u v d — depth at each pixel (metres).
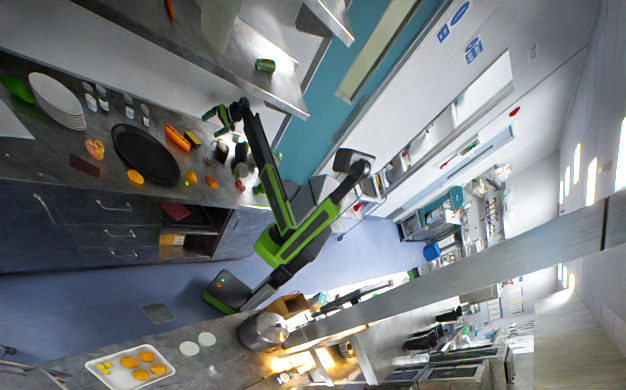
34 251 1.201
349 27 0.962
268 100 1.097
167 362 1.136
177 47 0.804
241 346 1.445
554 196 4.966
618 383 1.238
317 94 1.653
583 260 2.620
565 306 2.765
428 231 5.233
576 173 2.934
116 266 1.699
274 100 1.107
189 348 1.229
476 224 6.032
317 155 2.246
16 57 0.800
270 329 1.224
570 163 3.365
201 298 2.145
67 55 0.848
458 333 5.396
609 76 1.589
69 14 0.765
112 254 1.468
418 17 1.425
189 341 1.230
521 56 1.967
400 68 1.652
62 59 0.853
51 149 0.890
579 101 2.602
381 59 1.587
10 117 0.815
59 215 1.060
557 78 2.437
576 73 2.479
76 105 0.889
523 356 4.206
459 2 1.383
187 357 1.222
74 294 1.556
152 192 1.123
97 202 1.061
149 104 1.078
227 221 1.616
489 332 6.155
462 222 5.908
